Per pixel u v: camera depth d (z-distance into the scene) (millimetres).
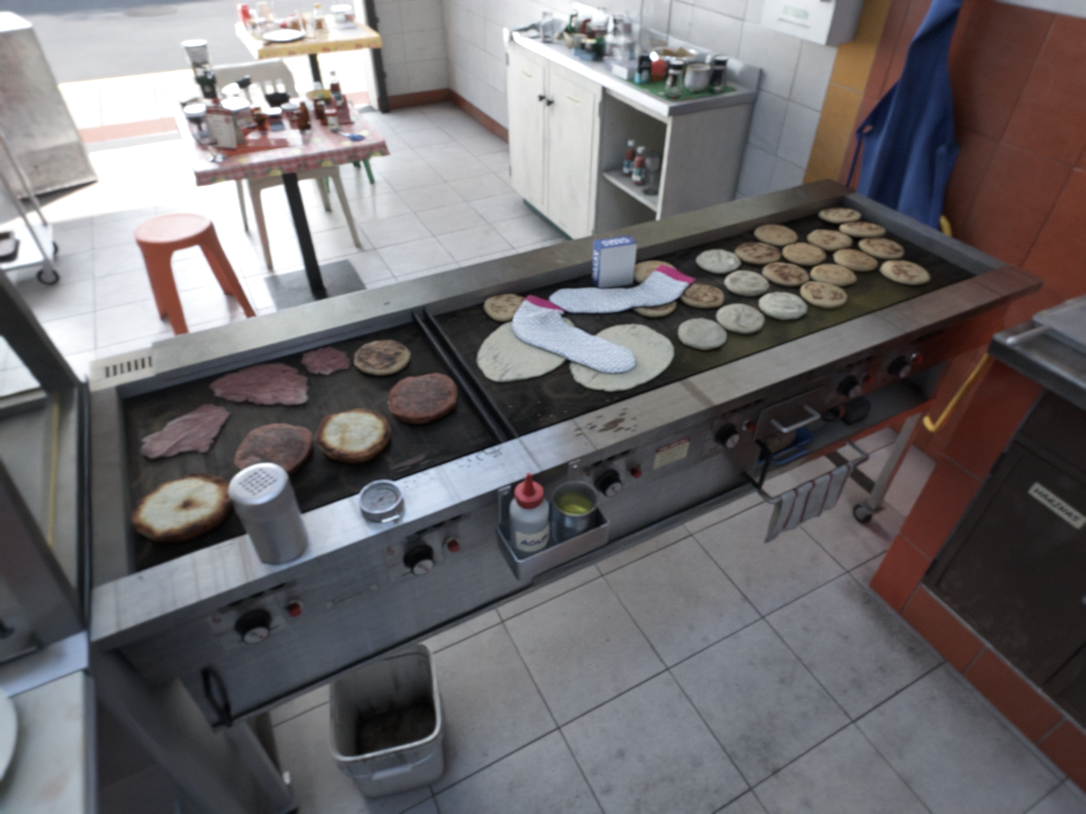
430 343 1297
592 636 1819
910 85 1907
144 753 927
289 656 1086
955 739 1618
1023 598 1524
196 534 944
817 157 2392
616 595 1919
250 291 3161
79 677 770
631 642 1806
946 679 1733
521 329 1334
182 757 1022
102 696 826
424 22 4978
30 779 687
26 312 995
